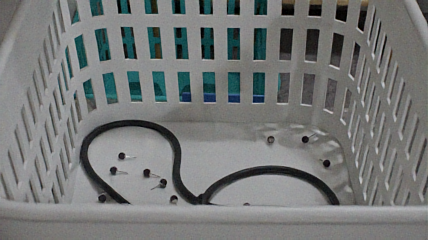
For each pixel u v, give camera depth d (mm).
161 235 523
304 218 508
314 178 893
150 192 881
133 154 936
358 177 873
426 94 686
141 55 957
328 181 901
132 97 1619
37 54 773
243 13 937
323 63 957
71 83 915
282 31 2457
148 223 510
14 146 671
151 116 990
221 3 932
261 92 1938
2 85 652
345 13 2564
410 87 730
